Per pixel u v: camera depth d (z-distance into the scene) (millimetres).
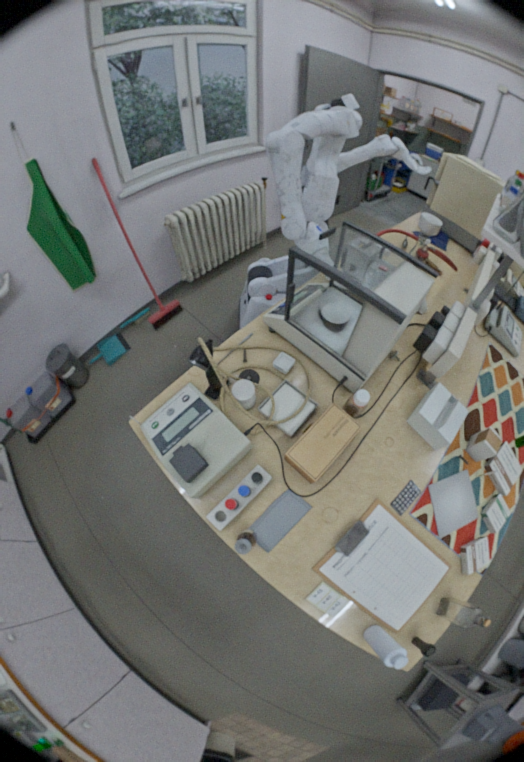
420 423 589
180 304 1909
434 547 472
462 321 590
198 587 1029
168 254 1690
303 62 876
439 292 887
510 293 931
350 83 1127
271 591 1034
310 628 921
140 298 1768
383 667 734
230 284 2010
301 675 754
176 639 853
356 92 1246
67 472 1272
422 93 1849
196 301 1921
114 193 1044
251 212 1734
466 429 615
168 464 512
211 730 454
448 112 1789
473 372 709
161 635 854
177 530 1176
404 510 524
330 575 458
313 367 707
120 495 1242
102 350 1708
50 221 808
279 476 572
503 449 549
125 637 806
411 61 745
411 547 476
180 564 1086
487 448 506
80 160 731
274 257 2189
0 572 492
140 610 921
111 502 1217
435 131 2246
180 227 1462
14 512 913
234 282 2021
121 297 1621
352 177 2288
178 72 632
